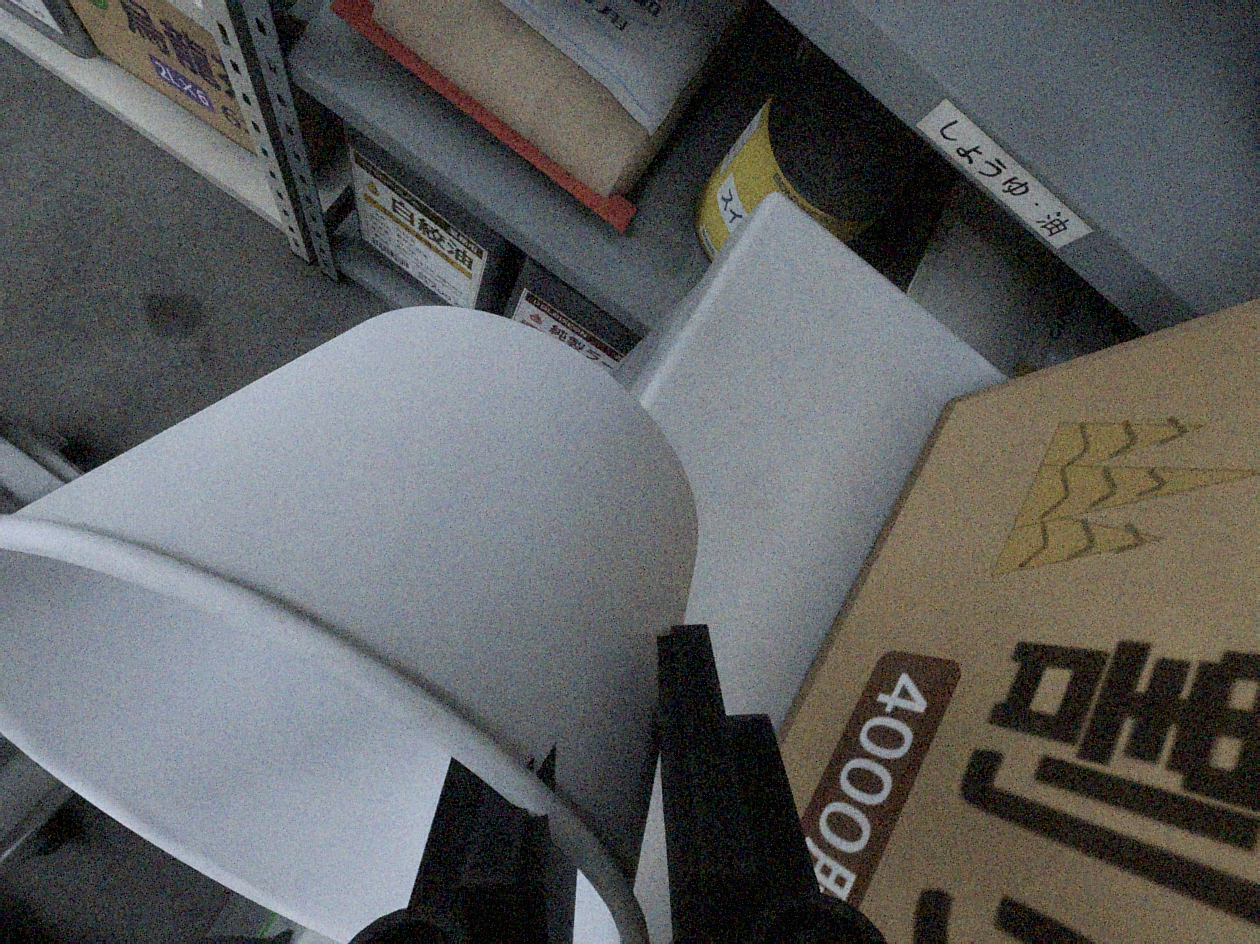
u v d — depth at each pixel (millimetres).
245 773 145
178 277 1072
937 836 228
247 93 734
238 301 1094
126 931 942
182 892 966
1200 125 402
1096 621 228
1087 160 369
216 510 74
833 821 271
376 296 1160
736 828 64
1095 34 385
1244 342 248
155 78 977
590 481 104
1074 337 630
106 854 947
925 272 649
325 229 960
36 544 65
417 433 92
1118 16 393
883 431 390
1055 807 201
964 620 279
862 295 399
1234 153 408
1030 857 198
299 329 1115
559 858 76
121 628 128
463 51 607
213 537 71
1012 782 217
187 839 135
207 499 75
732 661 343
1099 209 367
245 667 150
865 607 341
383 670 63
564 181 649
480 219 711
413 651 70
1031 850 199
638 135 632
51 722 120
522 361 114
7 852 755
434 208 830
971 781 230
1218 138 405
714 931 63
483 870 61
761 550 356
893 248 766
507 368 111
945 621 288
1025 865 198
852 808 267
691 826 66
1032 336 622
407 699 63
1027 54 366
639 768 93
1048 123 364
